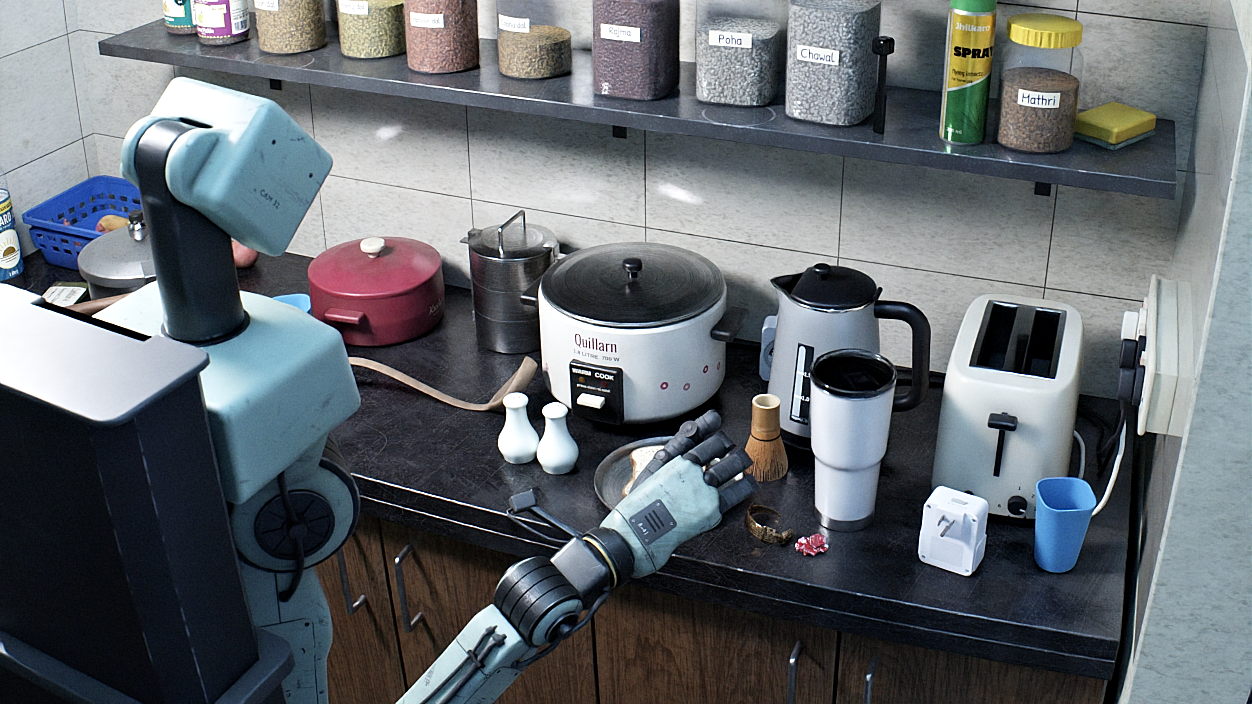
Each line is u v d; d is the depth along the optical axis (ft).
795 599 4.504
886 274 5.885
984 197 5.632
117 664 2.442
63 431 2.213
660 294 5.352
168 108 2.823
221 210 2.658
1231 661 3.956
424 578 5.118
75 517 2.300
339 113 6.437
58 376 2.287
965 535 4.475
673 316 5.203
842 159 5.756
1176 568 3.893
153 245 2.728
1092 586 4.483
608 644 4.948
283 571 3.147
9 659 2.525
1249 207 3.457
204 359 2.406
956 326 5.876
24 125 6.449
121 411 2.197
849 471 4.647
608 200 6.157
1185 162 5.334
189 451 2.375
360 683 5.502
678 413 5.347
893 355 6.014
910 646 4.538
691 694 4.921
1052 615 4.327
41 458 2.275
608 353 5.159
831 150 4.910
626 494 4.848
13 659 2.523
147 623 2.353
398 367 5.745
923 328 5.147
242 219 2.711
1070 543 4.481
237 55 5.627
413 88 5.338
